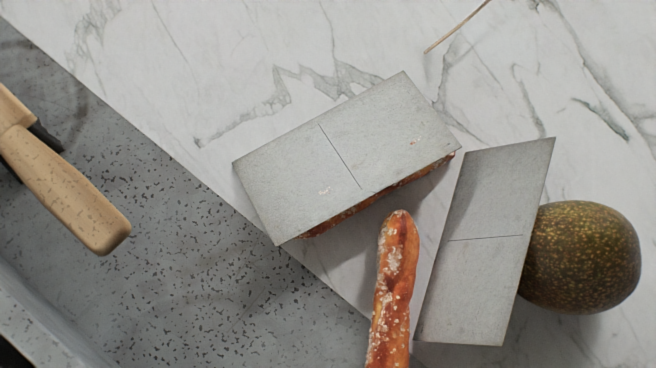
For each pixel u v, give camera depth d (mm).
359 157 739
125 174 783
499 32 778
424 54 781
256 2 812
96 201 702
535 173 678
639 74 754
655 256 713
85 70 813
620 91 752
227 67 798
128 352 740
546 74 763
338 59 788
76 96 808
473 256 697
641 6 770
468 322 674
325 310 731
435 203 744
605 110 749
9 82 819
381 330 695
